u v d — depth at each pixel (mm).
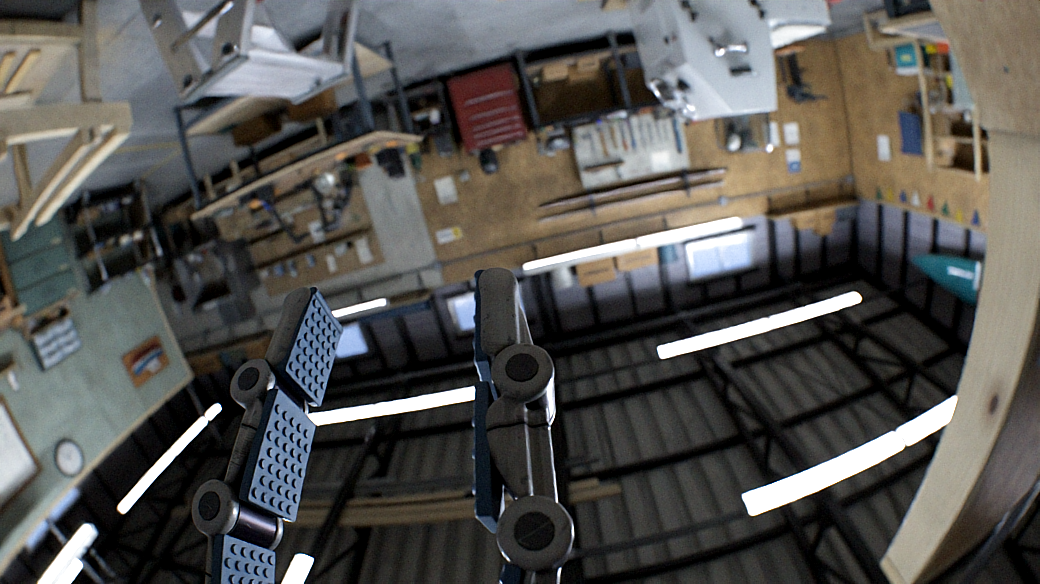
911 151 3001
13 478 1082
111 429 2284
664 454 3536
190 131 1941
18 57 368
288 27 1647
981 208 2348
